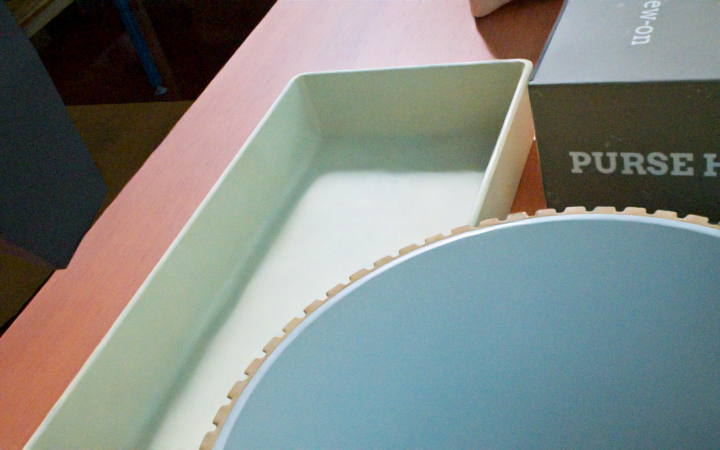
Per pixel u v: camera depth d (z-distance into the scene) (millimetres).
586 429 170
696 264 139
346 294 145
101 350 274
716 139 242
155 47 3443
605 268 149
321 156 390
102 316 345
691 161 250
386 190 356
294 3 550
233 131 438
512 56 425
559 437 173
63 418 258
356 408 153
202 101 474
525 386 166
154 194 409
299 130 388
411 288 151
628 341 155
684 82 235
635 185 262
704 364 149
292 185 376
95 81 3329
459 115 372
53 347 338
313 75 386
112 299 352
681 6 267
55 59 3621
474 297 155
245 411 132
